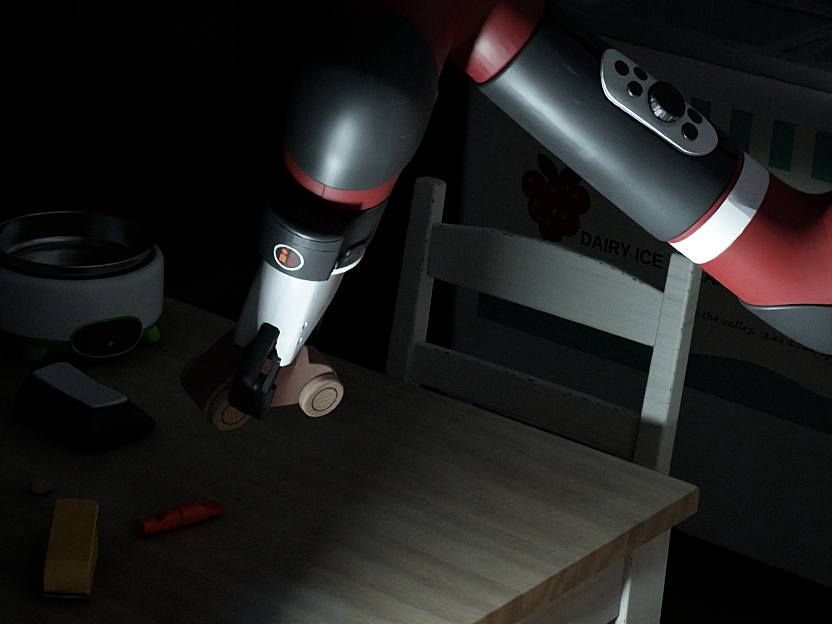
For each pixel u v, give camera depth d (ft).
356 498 7.310
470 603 6.718
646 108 5.551
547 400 8.567
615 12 11.931
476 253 8.653
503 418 7.960
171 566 6.810
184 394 7.974
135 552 6.876
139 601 6.601
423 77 5.129
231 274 16.082
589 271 8.384
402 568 6.893
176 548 6.917
